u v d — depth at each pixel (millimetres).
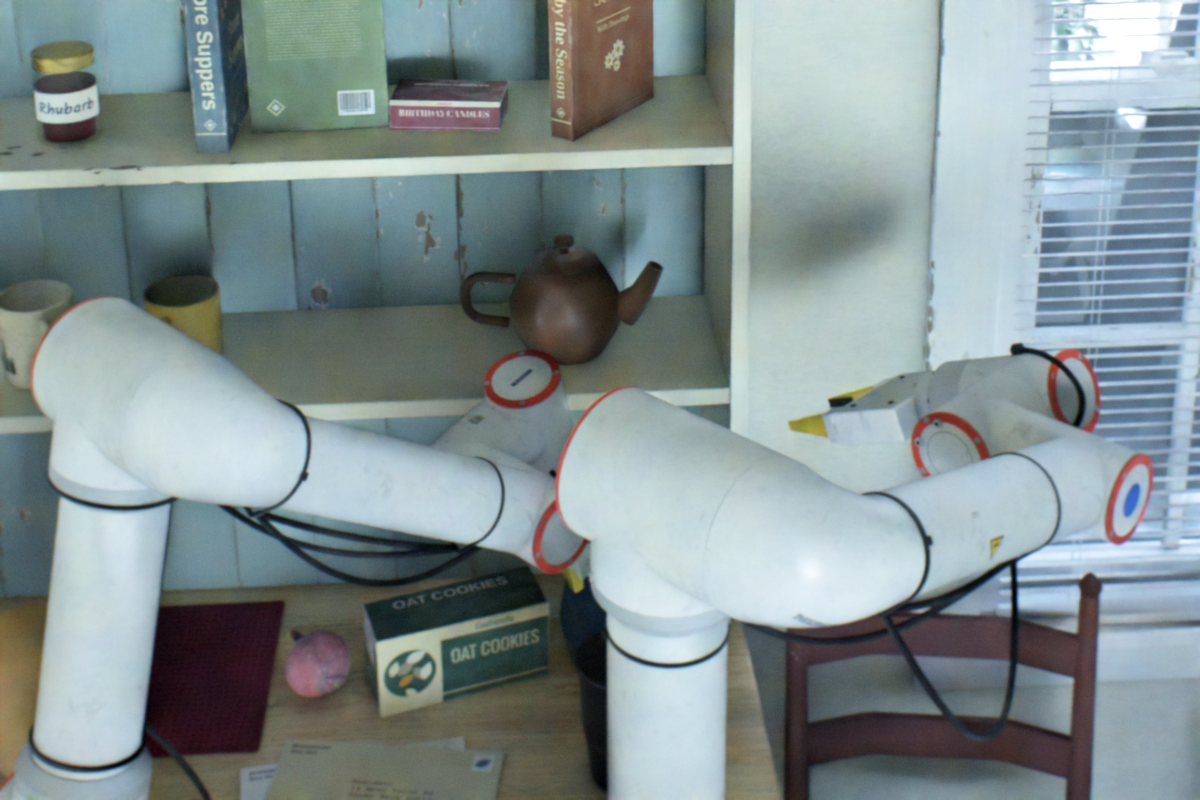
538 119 1881
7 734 1856
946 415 1523
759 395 2158
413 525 1509
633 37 1880
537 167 1796
